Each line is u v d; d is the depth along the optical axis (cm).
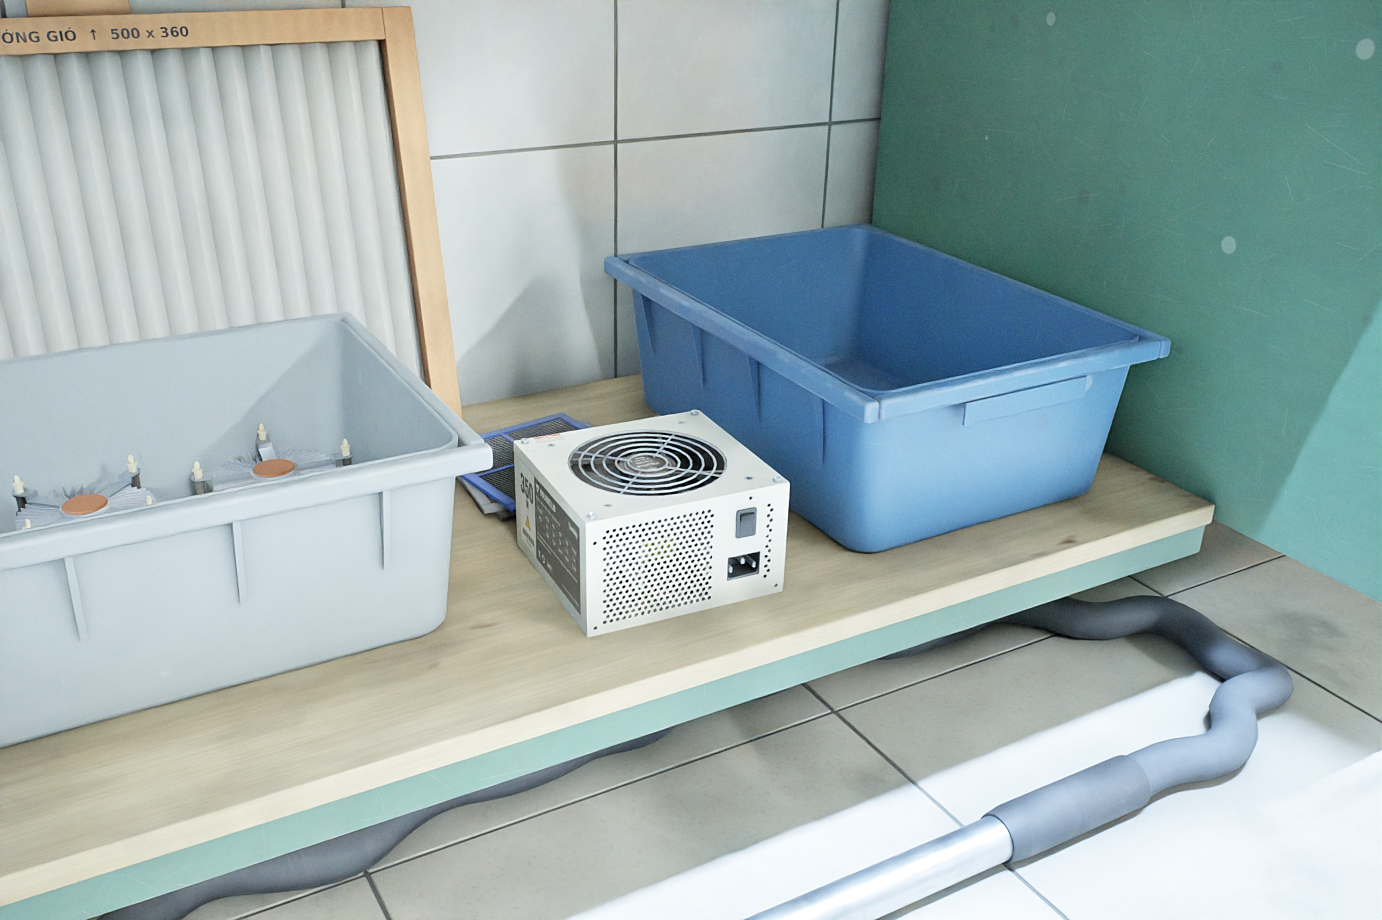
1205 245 102.6
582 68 118.0
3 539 67.4
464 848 92.1
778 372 96.3
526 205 120.3
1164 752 98.3
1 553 67.0
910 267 124.7
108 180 98.8
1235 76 97.4
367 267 109.4
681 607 88.4
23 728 73.6
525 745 79.3
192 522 71.6
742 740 104.3
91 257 99.3
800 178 134.8
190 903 84.4
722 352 105.8
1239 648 112.1
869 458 92.4
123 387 94.6
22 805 69.5
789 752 103.0
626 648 84.8
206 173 102.1
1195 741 99.5
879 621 90.7
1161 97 103.5
